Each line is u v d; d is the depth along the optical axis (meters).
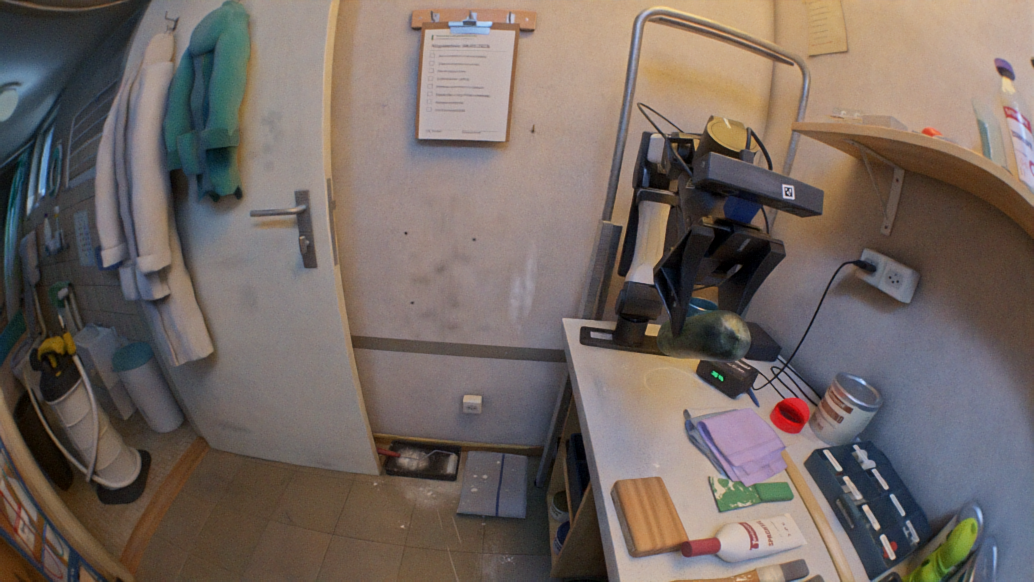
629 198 0.905
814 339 0.647
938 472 0.279
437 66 0.694
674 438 0.490
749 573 0.278
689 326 0.330
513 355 1.163
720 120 0.298
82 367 0.659
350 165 0.850
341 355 0.943
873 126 0.294
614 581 0.308
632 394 0.583
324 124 0.643
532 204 0.918
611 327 0.804
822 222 0.619
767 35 0.629
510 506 1.104
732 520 0.356
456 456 1.334
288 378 0.982
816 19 0.437
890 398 0.428
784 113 0.686
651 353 0.704
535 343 1.141
